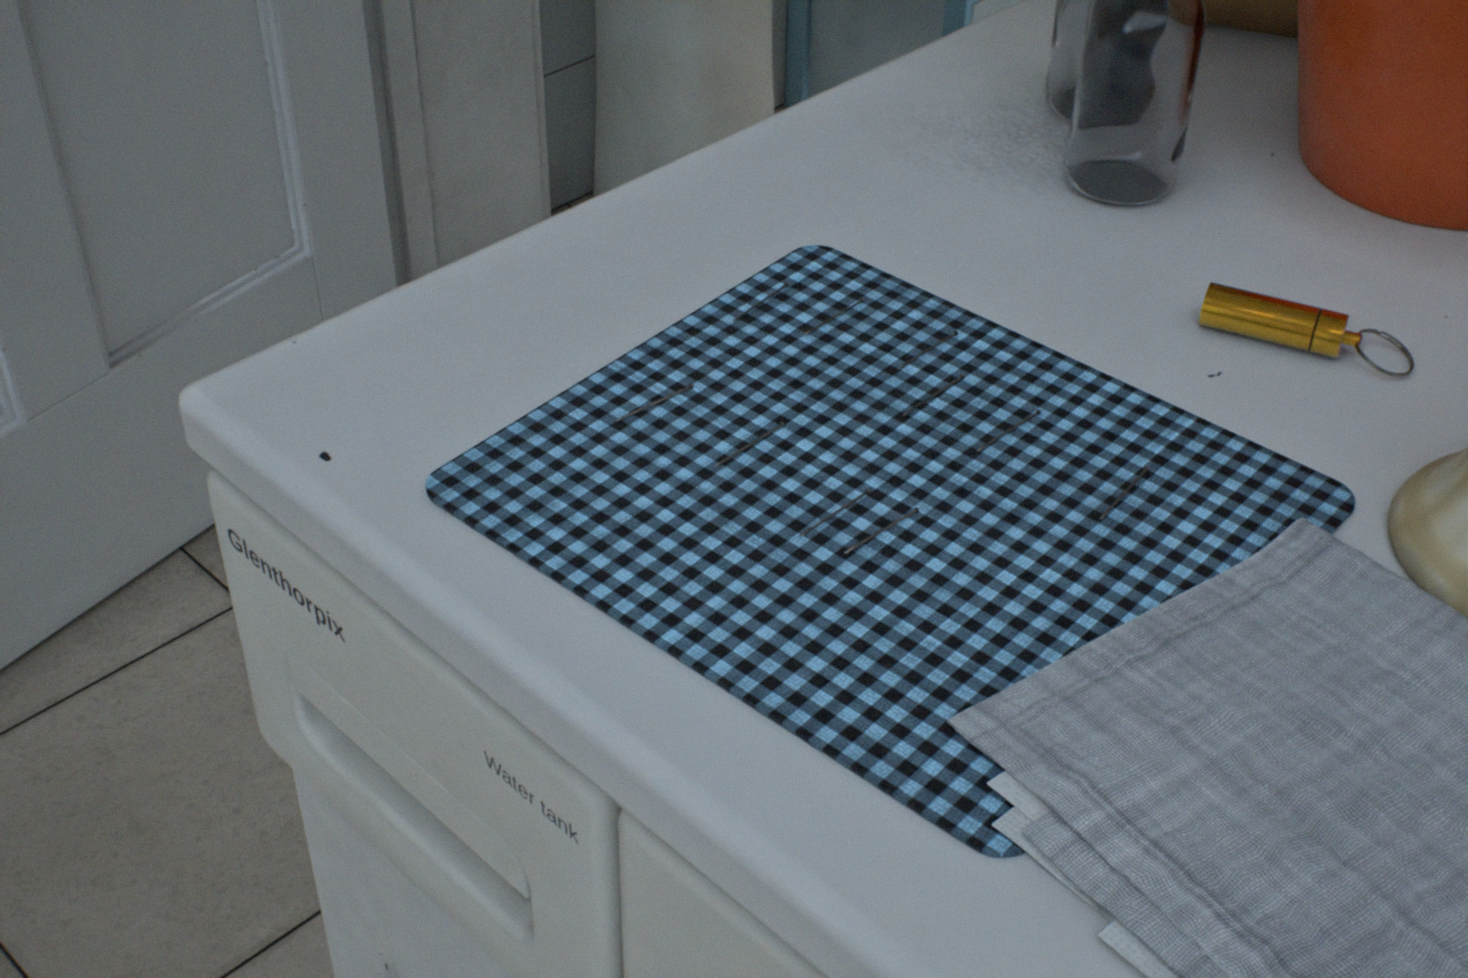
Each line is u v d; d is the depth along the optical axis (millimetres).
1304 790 418
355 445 525
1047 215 632
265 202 1726
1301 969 379
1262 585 477
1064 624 469
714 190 641
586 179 2340
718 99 2090
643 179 646
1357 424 541
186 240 1662
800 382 549
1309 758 425
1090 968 389
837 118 684
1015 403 543
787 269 598
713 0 2014
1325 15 607
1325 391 554
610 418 534
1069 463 521
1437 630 455
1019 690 447
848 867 409
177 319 1683
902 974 390
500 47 1926
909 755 433
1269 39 744
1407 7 575
